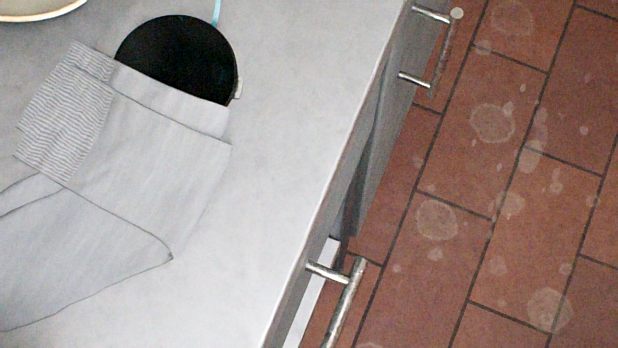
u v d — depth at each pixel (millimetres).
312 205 630
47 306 609
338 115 646
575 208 1542
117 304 612
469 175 1556
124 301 613
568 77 1601
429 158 1564
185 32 644
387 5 668
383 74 883
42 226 621
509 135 1574
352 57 658
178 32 644
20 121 642
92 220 622
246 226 626
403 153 1566
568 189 1550
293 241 623
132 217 621
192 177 623
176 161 623
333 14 666
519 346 1483
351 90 651
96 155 631
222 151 621
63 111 641
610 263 1518
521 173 1557
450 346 1483
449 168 1559
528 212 1540
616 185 1552
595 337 1487
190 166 623
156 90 625
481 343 1484
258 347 605
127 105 624
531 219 1537
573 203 1544
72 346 605
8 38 661
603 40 1619
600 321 1493
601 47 1616
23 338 606
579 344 1484
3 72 654
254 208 629
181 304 612
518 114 1584
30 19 639
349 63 656
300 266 643
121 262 616
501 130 1577
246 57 657
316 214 629
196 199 621
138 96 626
